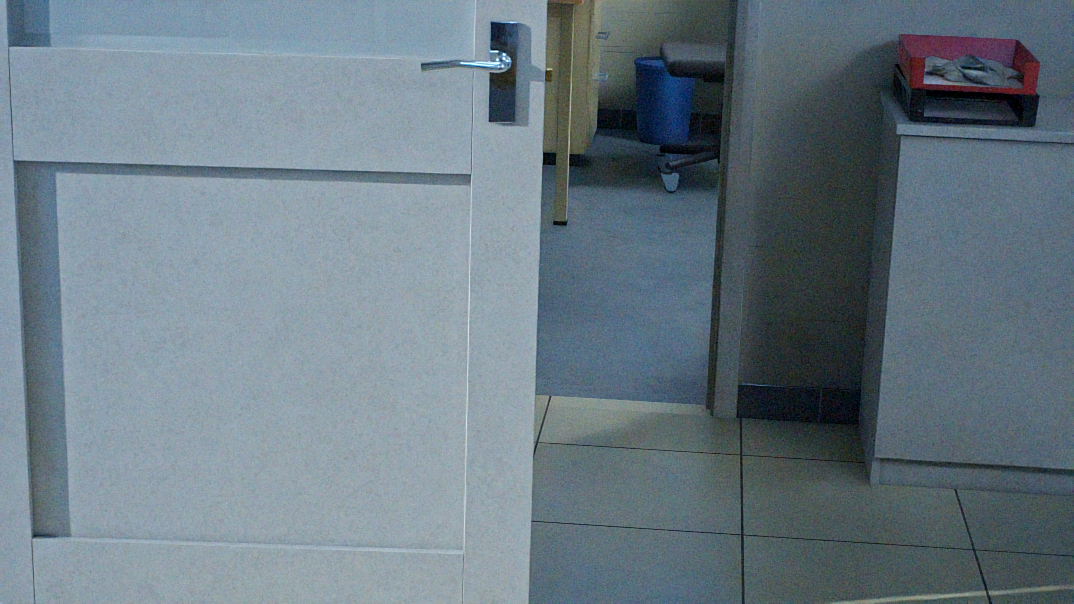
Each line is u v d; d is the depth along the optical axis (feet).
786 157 13.687
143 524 9.709
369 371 9.469
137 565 9.724
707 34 25.092
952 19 13.304
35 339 9.441
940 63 12.925
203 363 9.466
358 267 9.322
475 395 9.450
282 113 9.068
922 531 12.198
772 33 13.455
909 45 13.222
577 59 22.665
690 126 25.426
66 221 9.272
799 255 13.874
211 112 9.070
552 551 11.710
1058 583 11.462
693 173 22.888
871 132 13.577
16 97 9.059
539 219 9.199
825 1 13.357
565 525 12.120
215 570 9.727
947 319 12.518
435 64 8.793
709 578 11.388
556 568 11.463
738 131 13.626
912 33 13.358
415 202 9.228
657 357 15.656
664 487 12.816
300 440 9.574
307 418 9.541
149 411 9.539
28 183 9.221
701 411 14.366
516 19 8.933
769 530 12.141
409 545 9.726
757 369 14.142
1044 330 12.473
